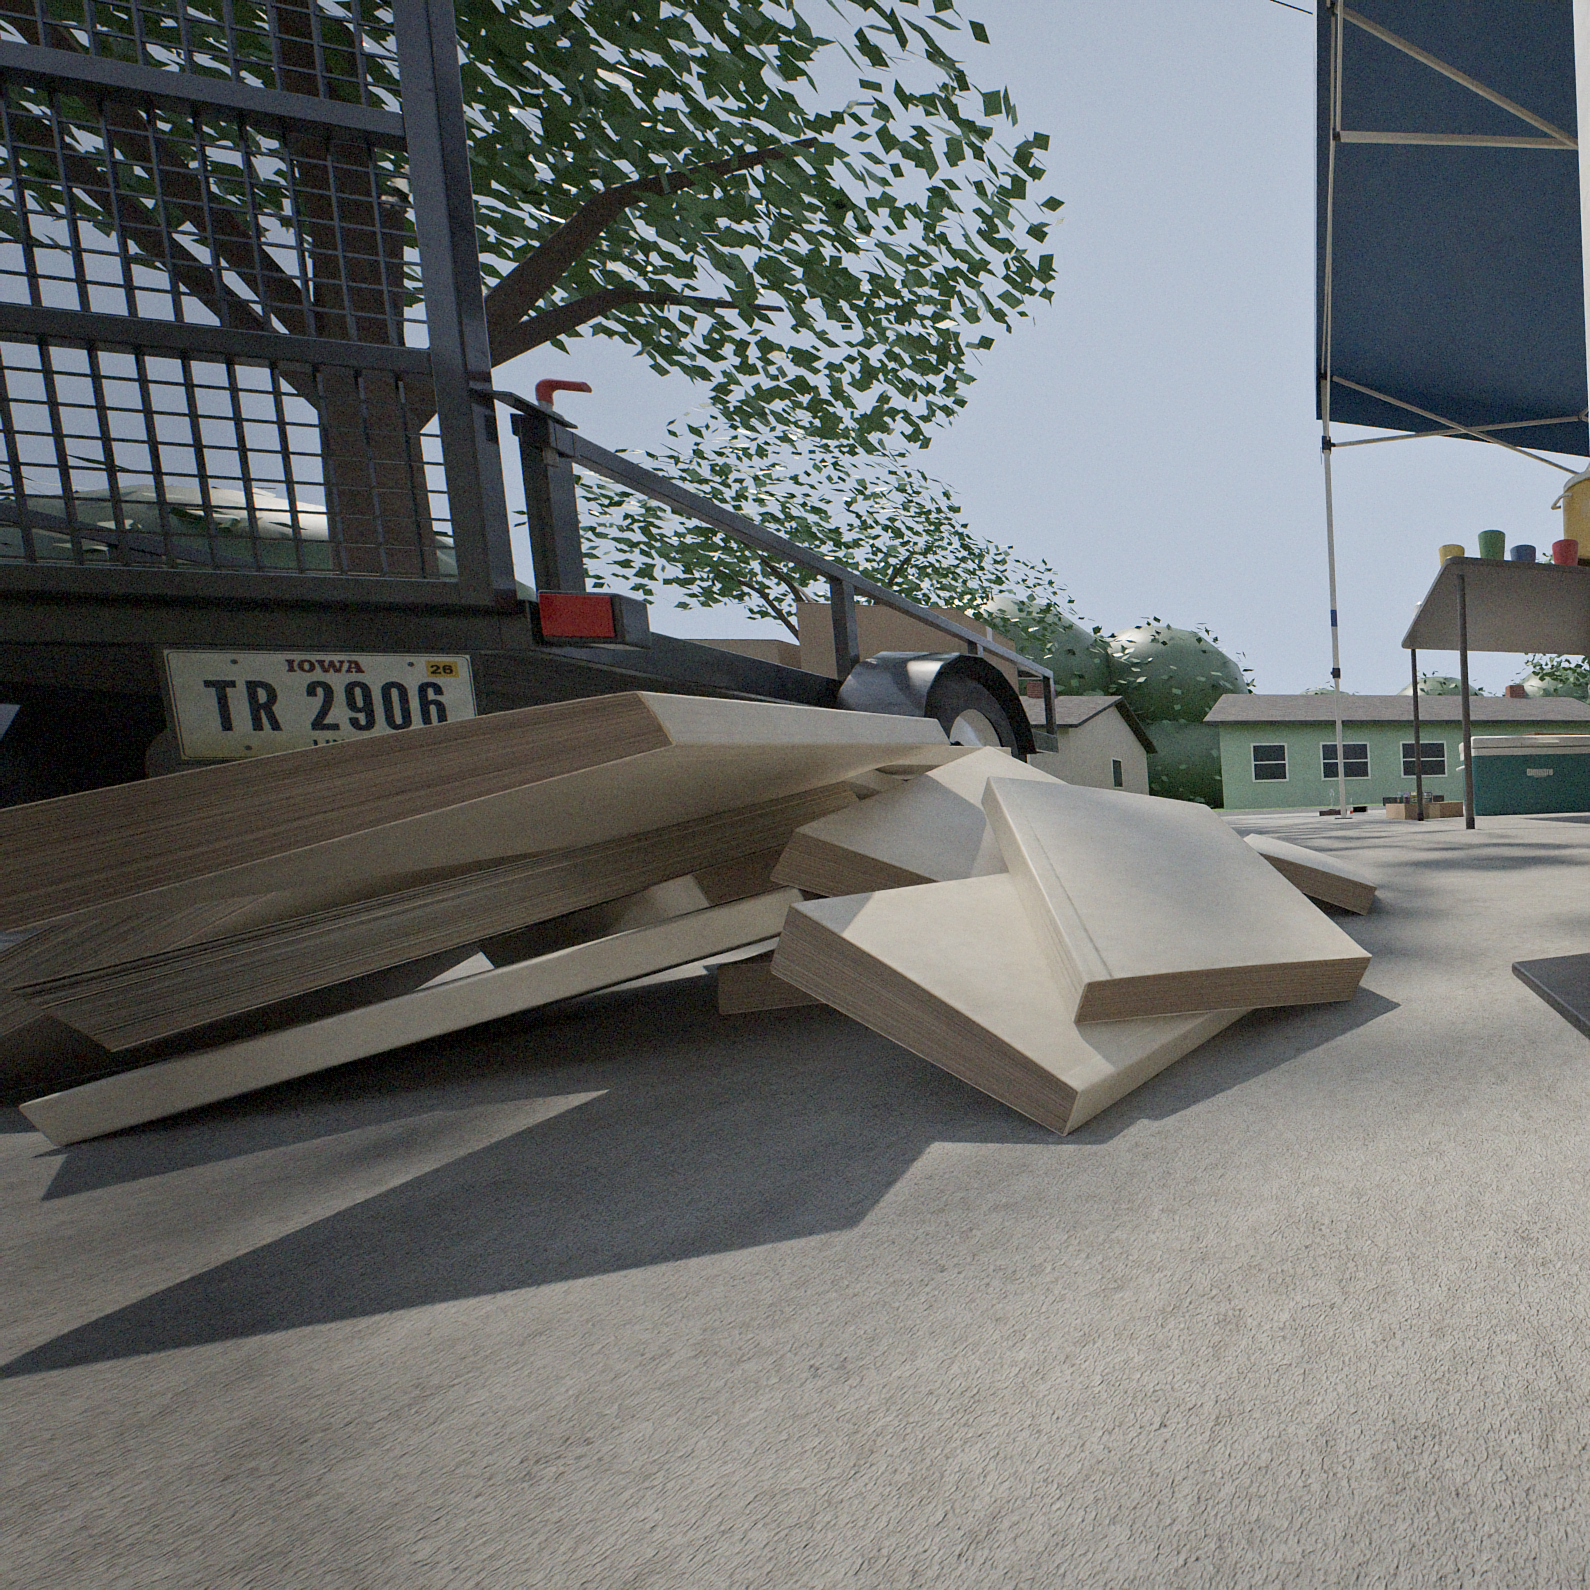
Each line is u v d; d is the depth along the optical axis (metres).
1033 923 0.193
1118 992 0.167
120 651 0.812
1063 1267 0.103
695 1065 0.192
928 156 3.400
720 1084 0.178
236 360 0.684
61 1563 0.060
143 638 0.688
